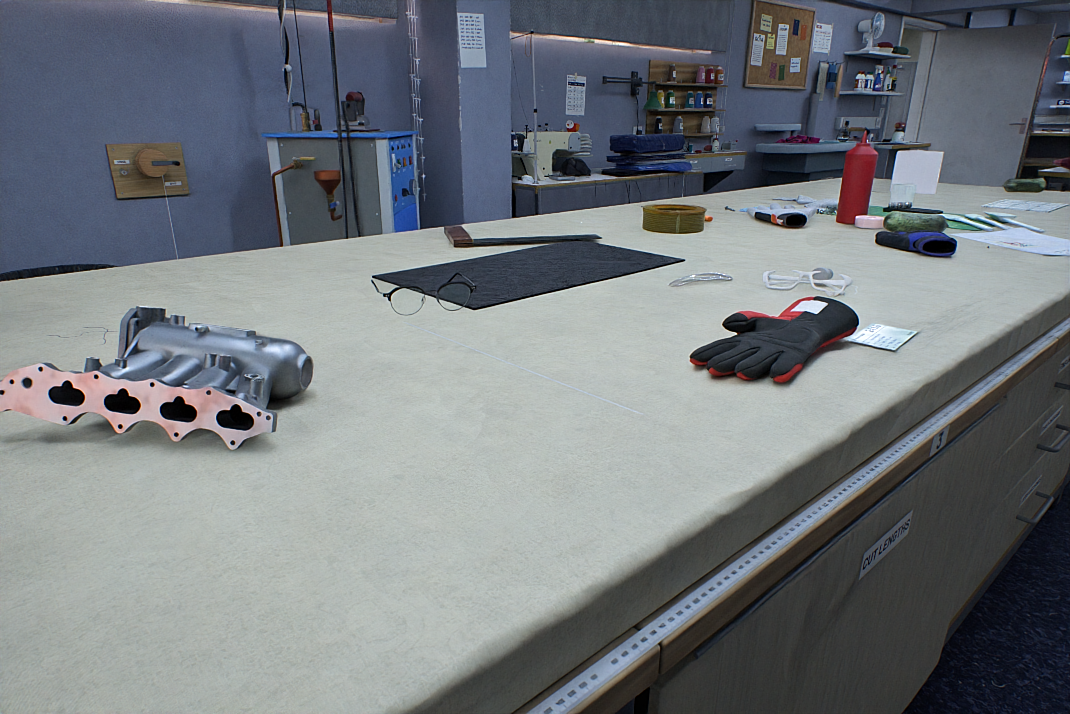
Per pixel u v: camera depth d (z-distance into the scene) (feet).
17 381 2.011
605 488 1.802
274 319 3.259
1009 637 5.039
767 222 6.206
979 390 2.925
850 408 2.291
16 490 1.781
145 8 8.215
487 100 10.184
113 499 1.741
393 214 8.554
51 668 1.213
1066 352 4.805
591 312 3.384
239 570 1.473
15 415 2.218
